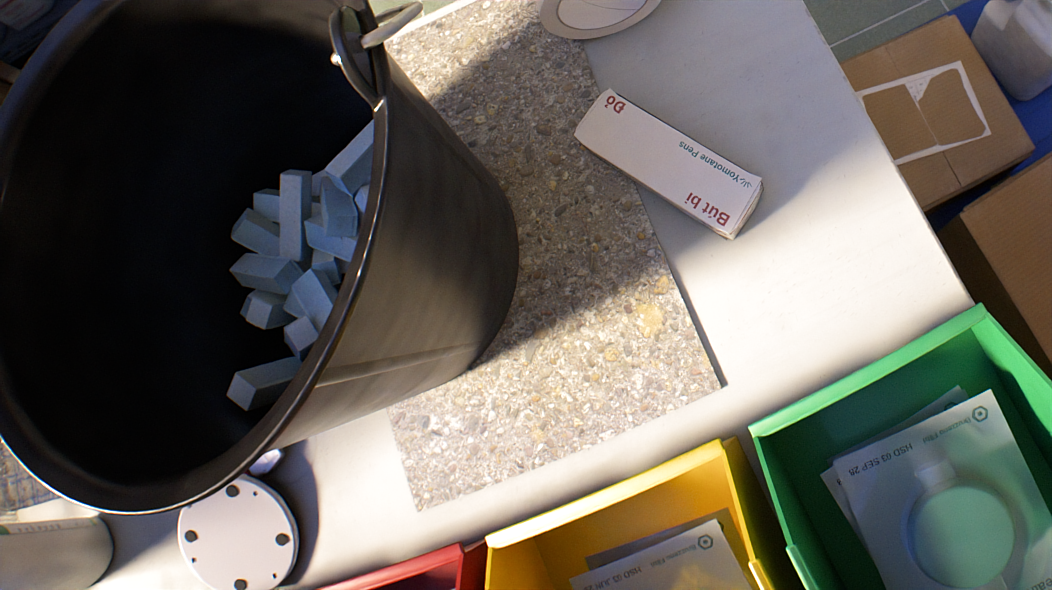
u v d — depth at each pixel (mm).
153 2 334
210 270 394
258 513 373
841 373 447
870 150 525
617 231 499
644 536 394
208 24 366
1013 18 1174
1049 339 888
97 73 321
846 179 515
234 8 366
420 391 391
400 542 390
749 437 429
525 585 348
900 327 461
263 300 382
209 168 406
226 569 346
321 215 432
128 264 331
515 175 522
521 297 476
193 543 345
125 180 343
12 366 219
